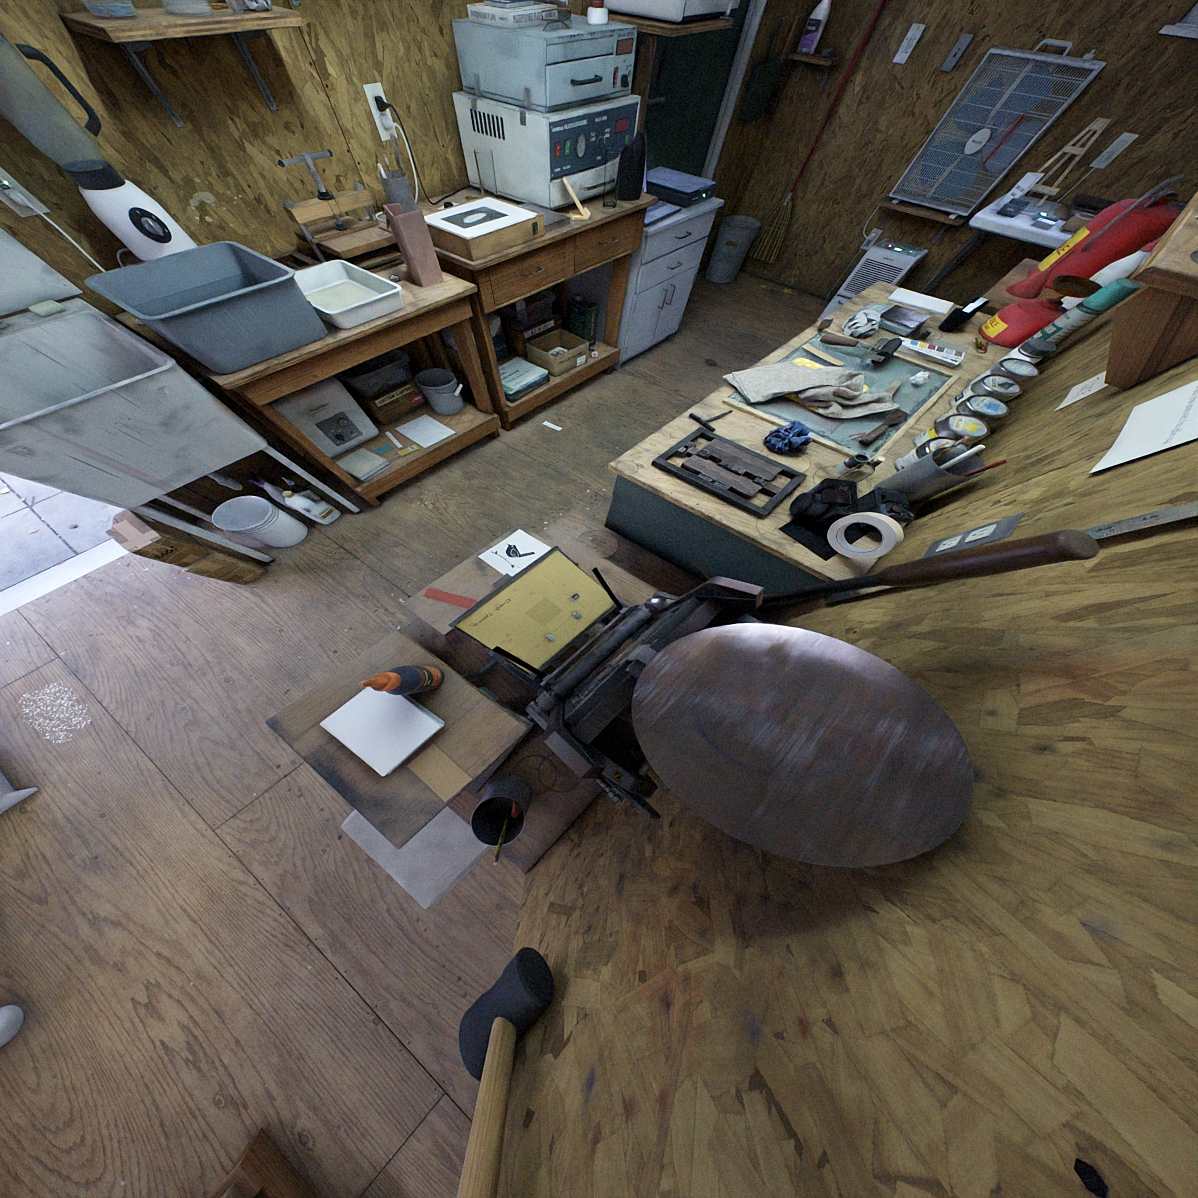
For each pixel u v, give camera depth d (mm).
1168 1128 113
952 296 2304
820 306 2635
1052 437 551
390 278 1141
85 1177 828
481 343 1439
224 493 1632
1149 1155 112
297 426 1359
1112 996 138
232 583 1506
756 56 1756
